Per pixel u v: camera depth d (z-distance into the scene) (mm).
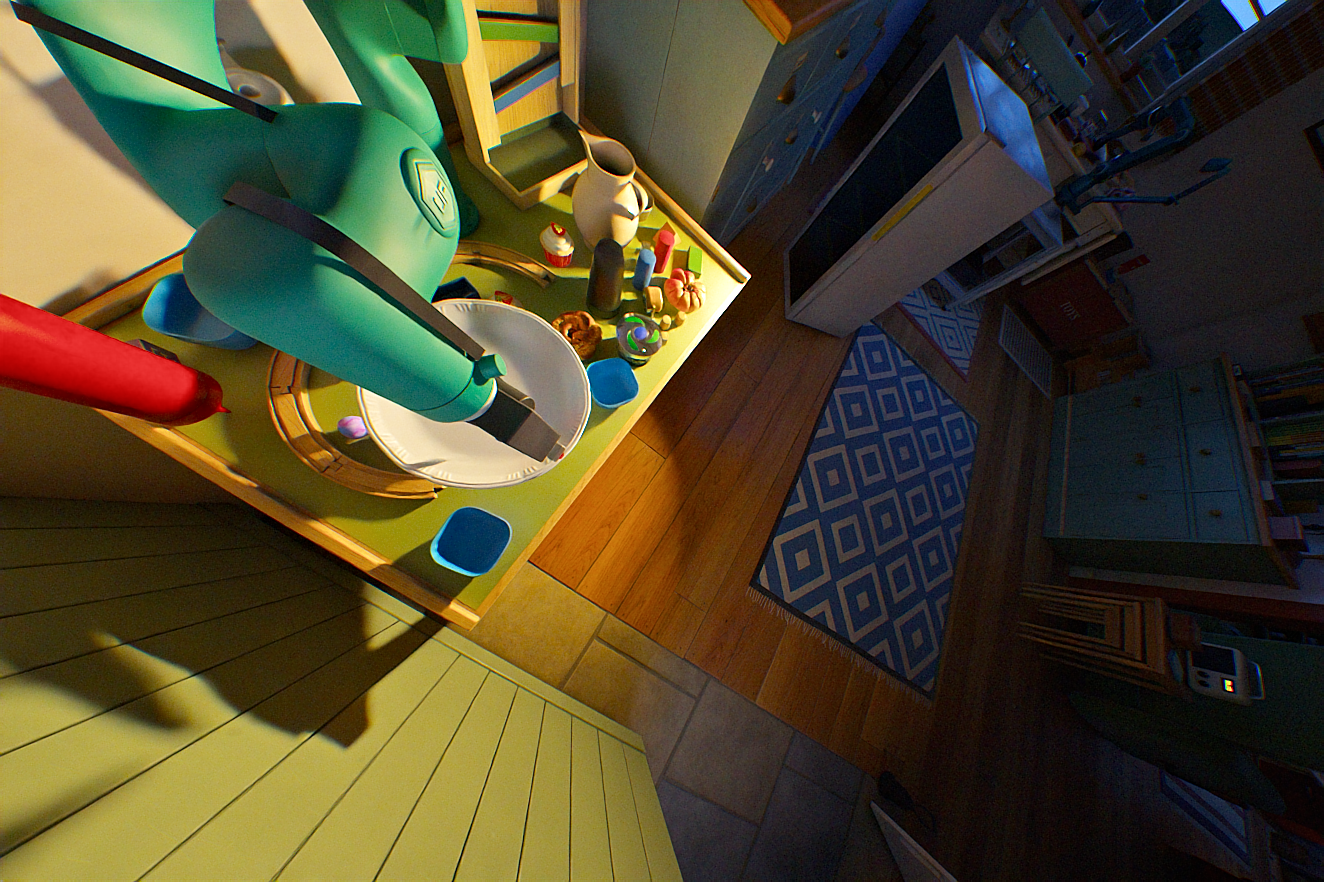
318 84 407
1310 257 1946
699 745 1058
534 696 754
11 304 217
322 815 321
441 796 414
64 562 371
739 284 779
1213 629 1549
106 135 305
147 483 525
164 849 239
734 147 706
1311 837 2536
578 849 467
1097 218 1692
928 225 1072
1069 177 1639
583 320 569
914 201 1004
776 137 968
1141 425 2068
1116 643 1496
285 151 132
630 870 487
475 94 474
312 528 394
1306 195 1798
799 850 1112
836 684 1304
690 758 1039
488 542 474
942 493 1810
